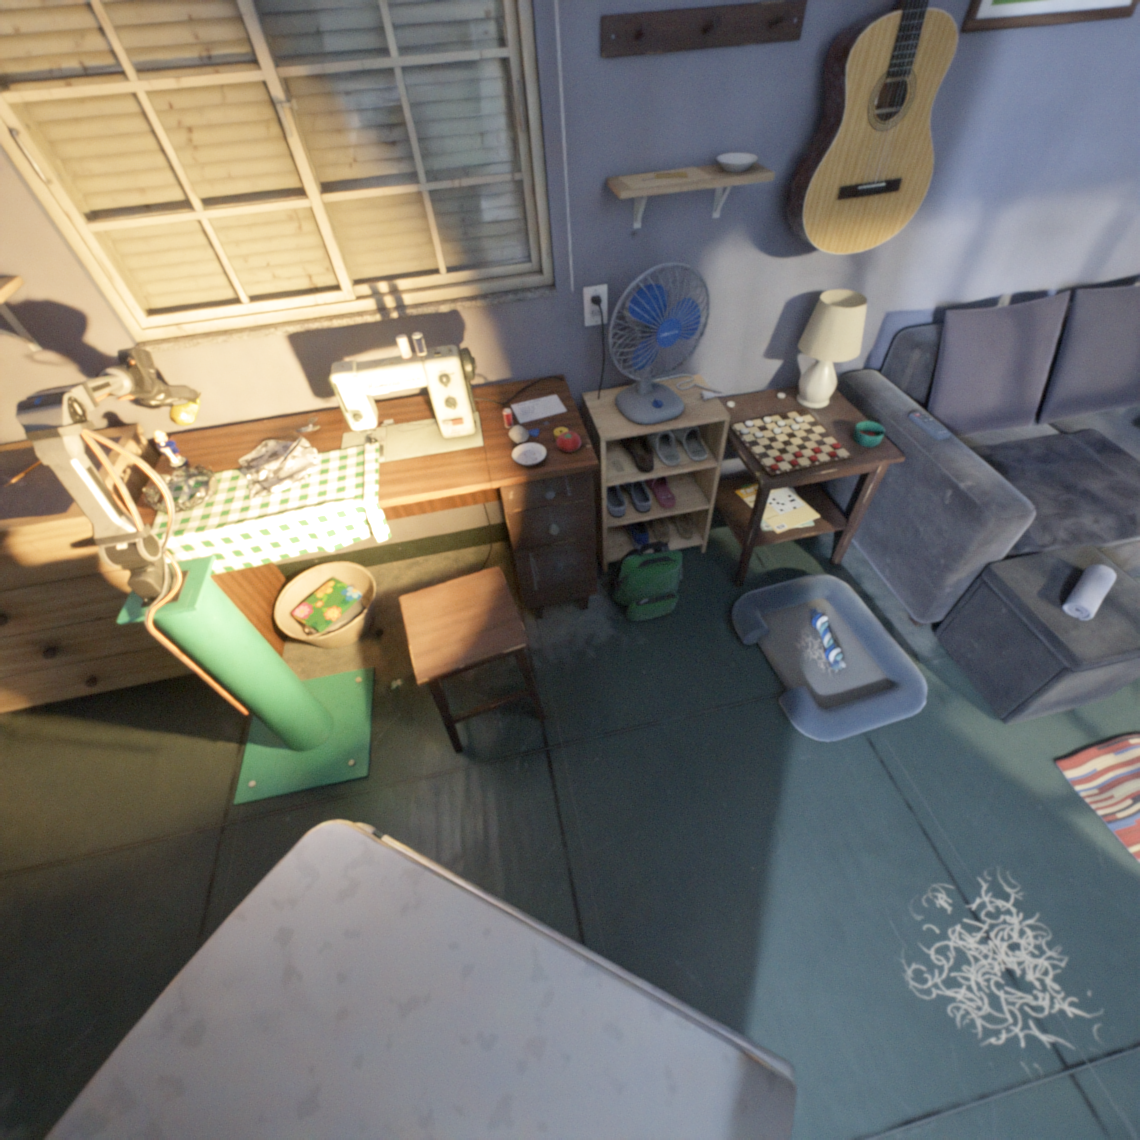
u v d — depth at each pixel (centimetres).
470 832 157.0
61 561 144.5
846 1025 125.2
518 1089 50.6
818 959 133.6
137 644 173.0
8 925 146.7
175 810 165.1
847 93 128.1
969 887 142.2
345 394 140.5
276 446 157.1
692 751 169.7
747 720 175.7
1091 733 167.6
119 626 165.8
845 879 144.7
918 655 188.6
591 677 188.9
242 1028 54.5
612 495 209.7
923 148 139.8
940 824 152.5
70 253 131.6
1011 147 161.4
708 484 202.6
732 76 134.5
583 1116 49.2
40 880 153.8
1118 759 161.1
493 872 149.8
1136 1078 117.3
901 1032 124.0
